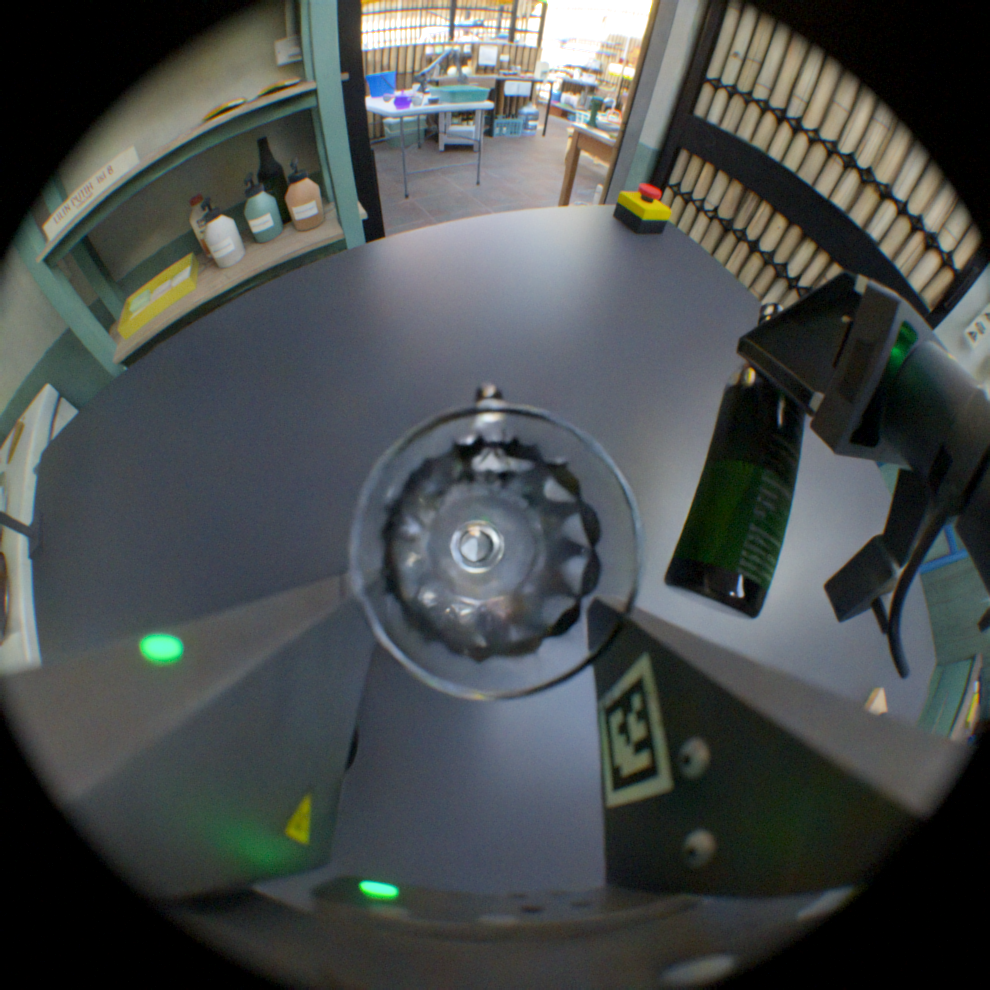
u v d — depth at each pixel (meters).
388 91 1.685
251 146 0.390
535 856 0.183
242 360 0.330
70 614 0.194
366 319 0.358
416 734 0.221
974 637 0.306
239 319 0.356
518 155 2.585
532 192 2.182
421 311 0.366
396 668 0.238
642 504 0.300
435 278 0.390
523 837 0.191
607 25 1.857
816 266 0.601
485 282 0.392
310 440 0.299
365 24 1.856
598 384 0.344
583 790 0.209
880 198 0.286
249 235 0.542
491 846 0.186
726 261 0.882
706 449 0.327
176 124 0.216
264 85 0.268
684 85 0.521
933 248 0.218
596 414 0.330
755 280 0.833
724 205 0.742
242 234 0.547
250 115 0.240
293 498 0.279
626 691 0.064
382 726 0.220
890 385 0.080
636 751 0.053
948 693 0.319
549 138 3.007
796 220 0.564
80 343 0.428
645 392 0.346
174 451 0.284
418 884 0.164
